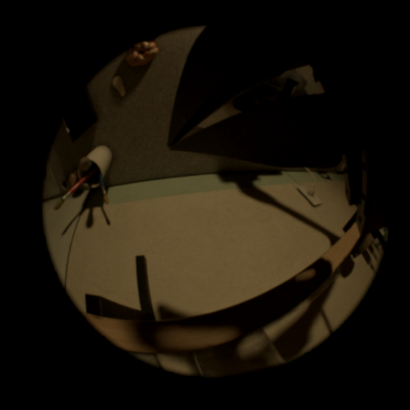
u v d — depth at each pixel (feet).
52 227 0.671
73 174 0.907
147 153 1.302
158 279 0.764
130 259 0.819
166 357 0.356
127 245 0.896
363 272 0.757
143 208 1.204
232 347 0.469
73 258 0.626
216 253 0.981
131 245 0.905
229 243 1.059
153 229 1.055
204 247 1.007
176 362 0.341
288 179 1.984
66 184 0.994
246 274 0.874
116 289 0.619
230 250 1.013
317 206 1.574
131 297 0.617
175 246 0.977
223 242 1.060
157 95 0.937
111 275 0.680
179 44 0.598
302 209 1.480
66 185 0.990
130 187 1.402
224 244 1.047
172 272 0.823
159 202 1.291
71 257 0.621
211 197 1.437
